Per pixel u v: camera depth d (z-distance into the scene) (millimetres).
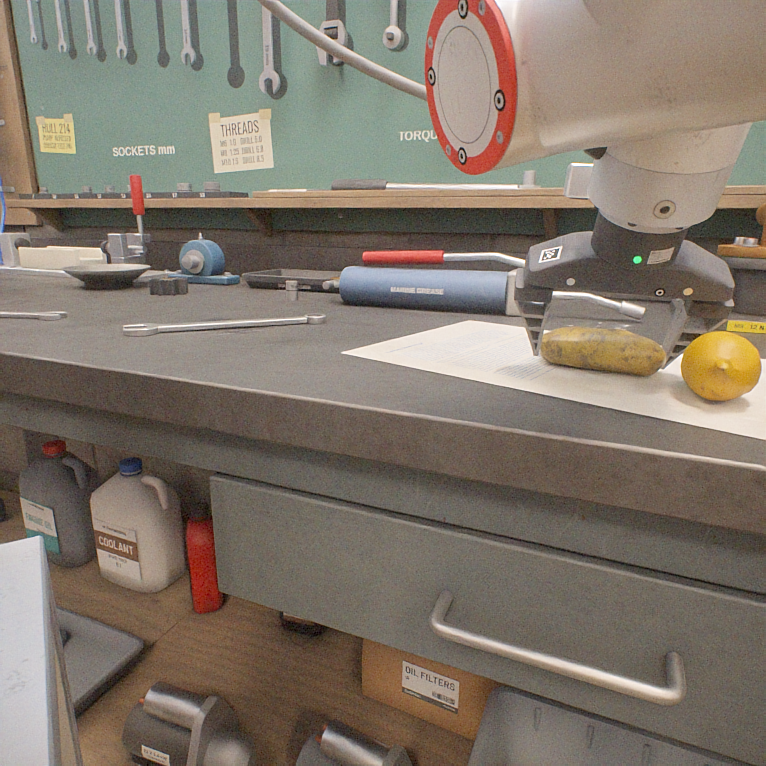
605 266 385
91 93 1269
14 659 238
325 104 1056
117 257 1123
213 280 1053
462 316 735
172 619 1181
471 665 416
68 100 1300
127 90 1227
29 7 1248
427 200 930
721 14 148
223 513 479
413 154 1014
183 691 843
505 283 726
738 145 310
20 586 286
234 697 990
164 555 1259
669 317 745
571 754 802
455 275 752
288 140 1105
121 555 1252
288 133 1101
